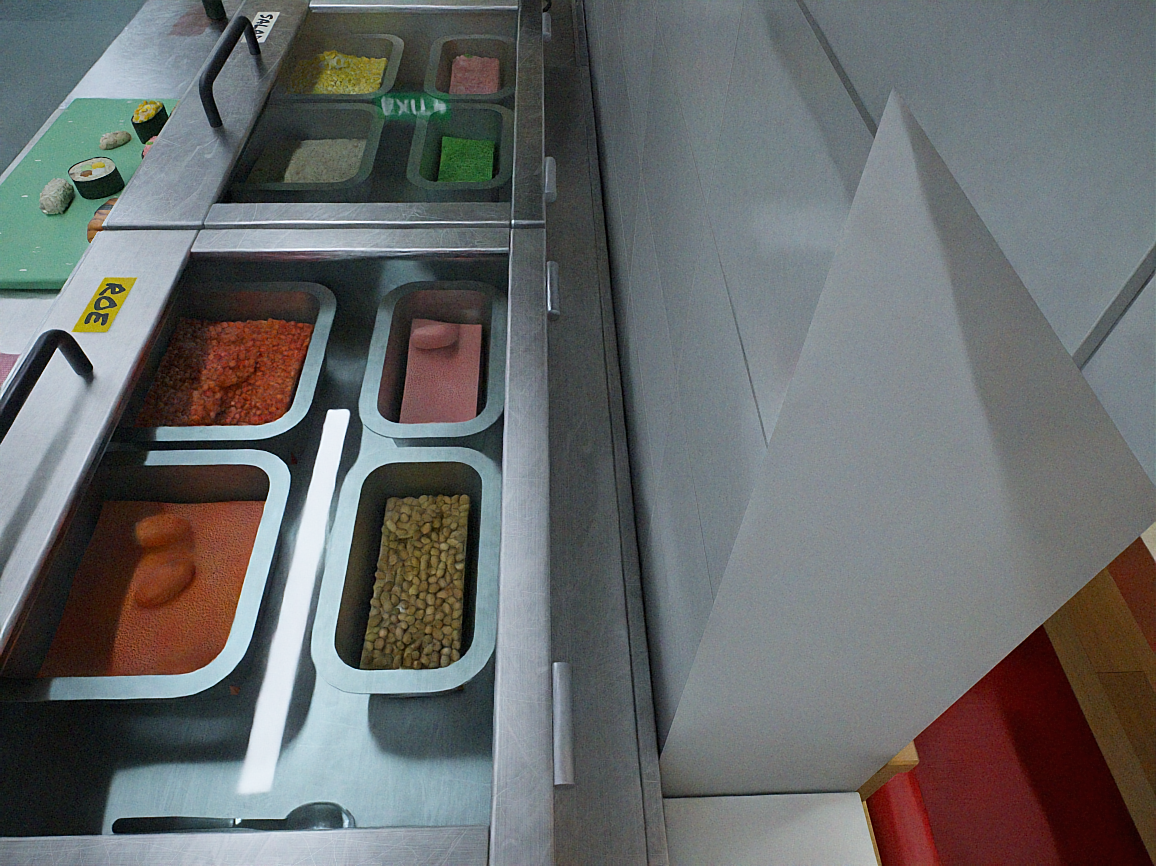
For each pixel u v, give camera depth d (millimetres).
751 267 242
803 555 276
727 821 512
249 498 542
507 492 460
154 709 474
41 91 2825
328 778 450
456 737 467
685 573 365
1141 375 84
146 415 572
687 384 354
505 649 395
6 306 781
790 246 203
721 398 285
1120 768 1323
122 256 601
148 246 609
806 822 513
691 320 342
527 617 407
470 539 537
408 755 459
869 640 336
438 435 538
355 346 688
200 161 692
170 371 595
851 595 302
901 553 278
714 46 289
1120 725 1372
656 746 451
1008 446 230
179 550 509
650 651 495
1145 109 82
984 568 289
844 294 181
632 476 587
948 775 911
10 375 517
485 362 672
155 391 584
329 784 448
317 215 641
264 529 485
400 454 526
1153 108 81
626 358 620
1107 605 1528
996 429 223
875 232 168
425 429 542
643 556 526
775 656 346
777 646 338
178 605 480
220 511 530
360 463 521
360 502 503
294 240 618
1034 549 279
